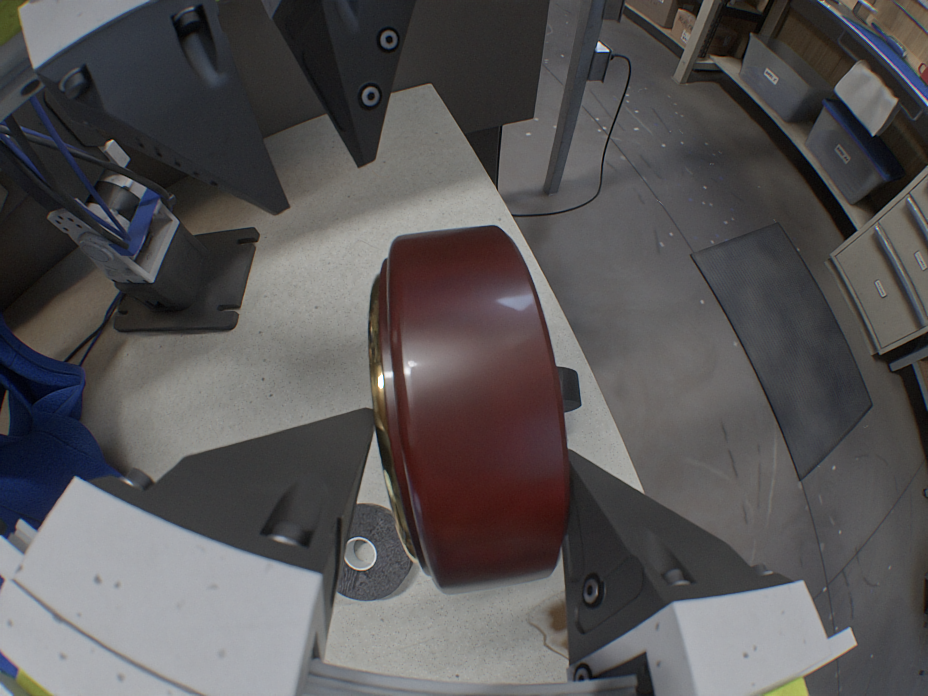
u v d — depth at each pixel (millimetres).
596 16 677
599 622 68
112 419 351
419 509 86
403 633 289
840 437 1018
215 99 66
